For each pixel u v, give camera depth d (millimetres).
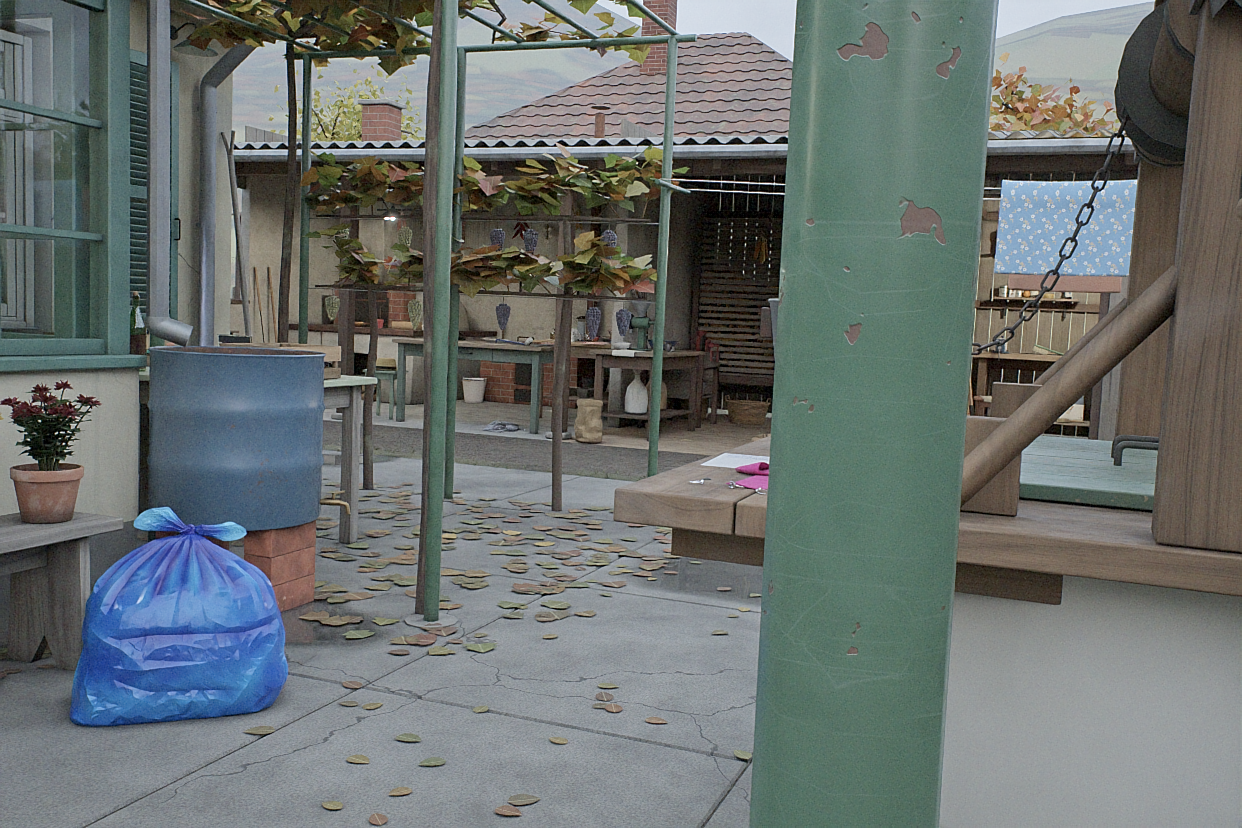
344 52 6317
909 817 269
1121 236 4735
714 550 1582
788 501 271
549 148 8782
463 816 2382
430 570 3795
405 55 6204
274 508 3774
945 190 255
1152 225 2331
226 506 3702
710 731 2931
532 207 5962
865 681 264
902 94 252
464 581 4391
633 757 2737
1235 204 1220
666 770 2668
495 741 2798
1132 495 1508
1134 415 2366
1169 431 1257
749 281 11931
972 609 1496
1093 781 1407
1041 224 4843
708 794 2546
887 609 262
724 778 2638
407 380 12050
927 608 266
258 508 3740
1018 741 1458
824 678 266
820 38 260
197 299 7037
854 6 255
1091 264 4784
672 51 5609
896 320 256
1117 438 1921
